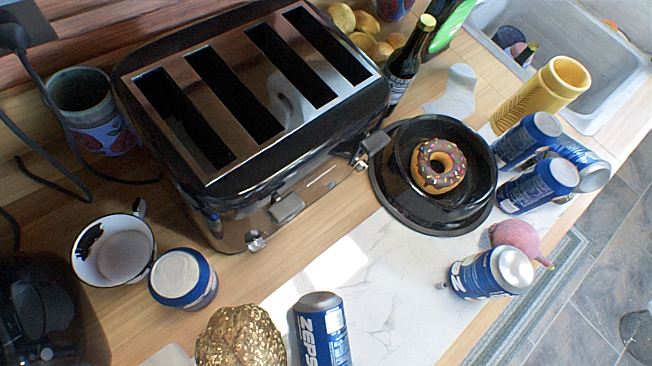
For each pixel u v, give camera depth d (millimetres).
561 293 1548
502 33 1018
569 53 959
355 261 495
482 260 424
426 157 547
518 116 595
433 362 456
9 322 292
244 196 314
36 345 299
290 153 339
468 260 460
